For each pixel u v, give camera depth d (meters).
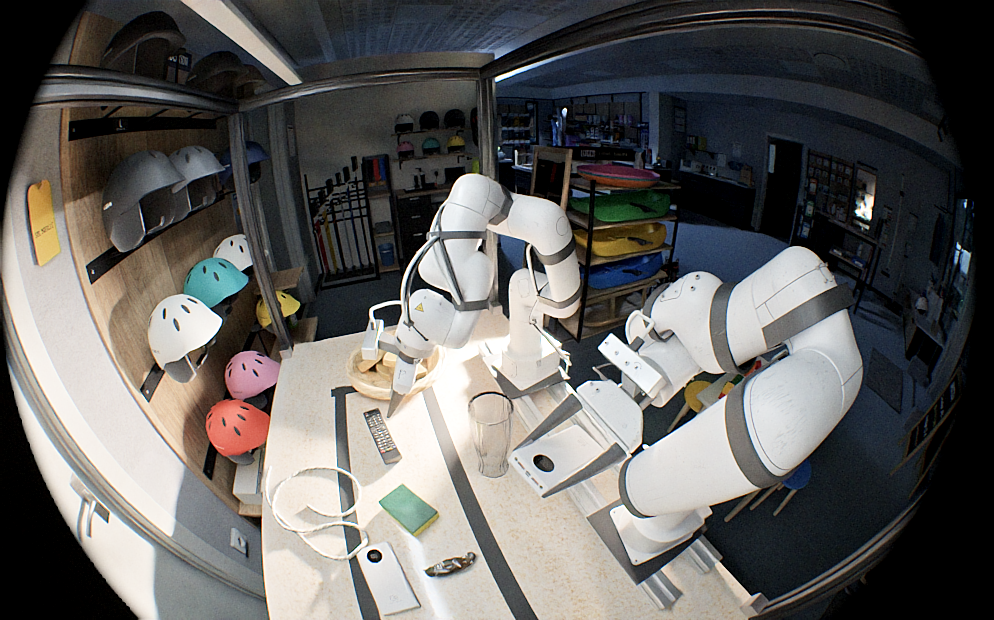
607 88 6.859
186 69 0.632
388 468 0.599
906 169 1.211
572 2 2.393
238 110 0.620
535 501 0.525
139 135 0.452
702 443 0.169
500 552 0.424
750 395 0.143
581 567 0.377
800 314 0.161
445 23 3.101
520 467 0.360
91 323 0.279
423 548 0.428
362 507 0.499
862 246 2.541
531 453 0.373
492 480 0.579
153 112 0.500
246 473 0.753
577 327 2.437
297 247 2.745
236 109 0.605
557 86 8.589
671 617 0.228
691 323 0.290
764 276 0.207
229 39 0.953
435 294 0.536
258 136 2.166
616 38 0.396
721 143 5.314
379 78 0.765
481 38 3.852
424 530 0.465
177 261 0.741
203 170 0.586
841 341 0.127
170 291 0.679
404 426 0.715
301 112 2.710
